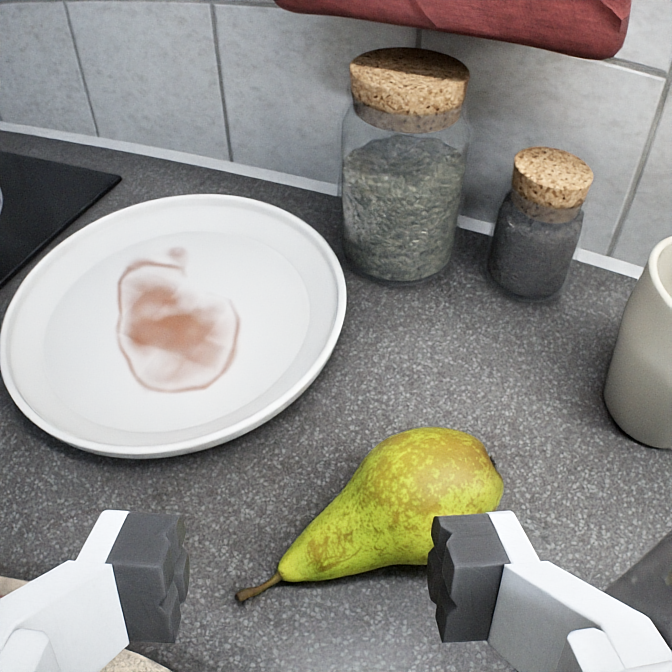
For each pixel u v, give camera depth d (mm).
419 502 206
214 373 311
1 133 540
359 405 303
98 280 365
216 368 313
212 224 398
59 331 334
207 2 364
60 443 287
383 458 222
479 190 385
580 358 321
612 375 281
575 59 295
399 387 310
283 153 433
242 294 353
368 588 236
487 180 377
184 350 322
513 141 349
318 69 370
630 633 67
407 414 298
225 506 264
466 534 94
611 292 359
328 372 318
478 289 362
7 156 491
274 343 325
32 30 440
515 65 314
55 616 73
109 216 386
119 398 300
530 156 314
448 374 316
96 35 420
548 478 270
